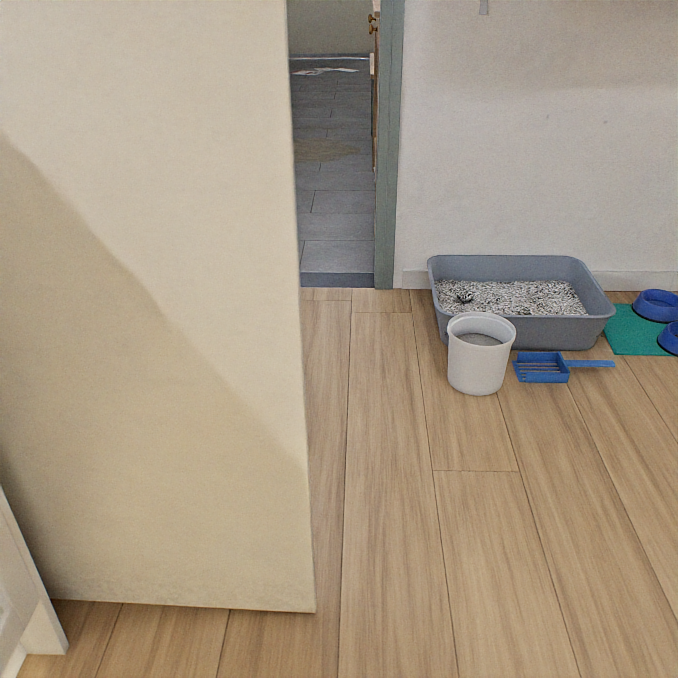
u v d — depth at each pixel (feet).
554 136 5.889
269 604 3.443
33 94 2.022
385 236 6.452
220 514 3.067
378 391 5.230
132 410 2.735
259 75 1.946
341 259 7.460
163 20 1.878
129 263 2.338
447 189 6.199
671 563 3.753
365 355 5.695
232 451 2.830
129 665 3.240
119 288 2.400
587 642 3.330
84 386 2.678
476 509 4.124
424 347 5.803
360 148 11.605
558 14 5.334
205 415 2.723
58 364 2.622
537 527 3.992
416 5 5.328
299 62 20.491
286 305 2.393
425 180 6.156
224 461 2.868
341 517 4.075
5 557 2.710
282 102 1.985
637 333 5.974
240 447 2.813
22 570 2.848
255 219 2.209
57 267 2.367
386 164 6.042
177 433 2.792
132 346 2.546
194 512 3.071
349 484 4.324
